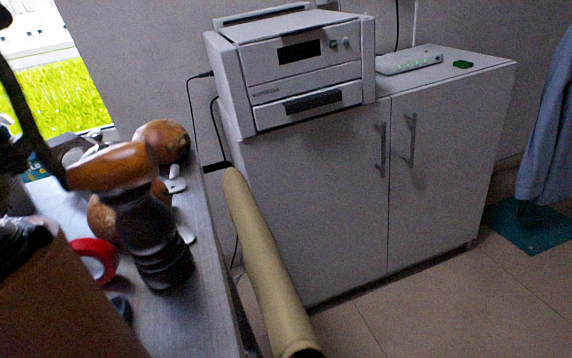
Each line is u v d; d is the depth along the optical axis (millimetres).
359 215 1033
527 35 1403
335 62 746
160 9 926
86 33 897
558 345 1022
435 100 906
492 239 1411
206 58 1029
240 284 1411
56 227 179
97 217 383
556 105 966
